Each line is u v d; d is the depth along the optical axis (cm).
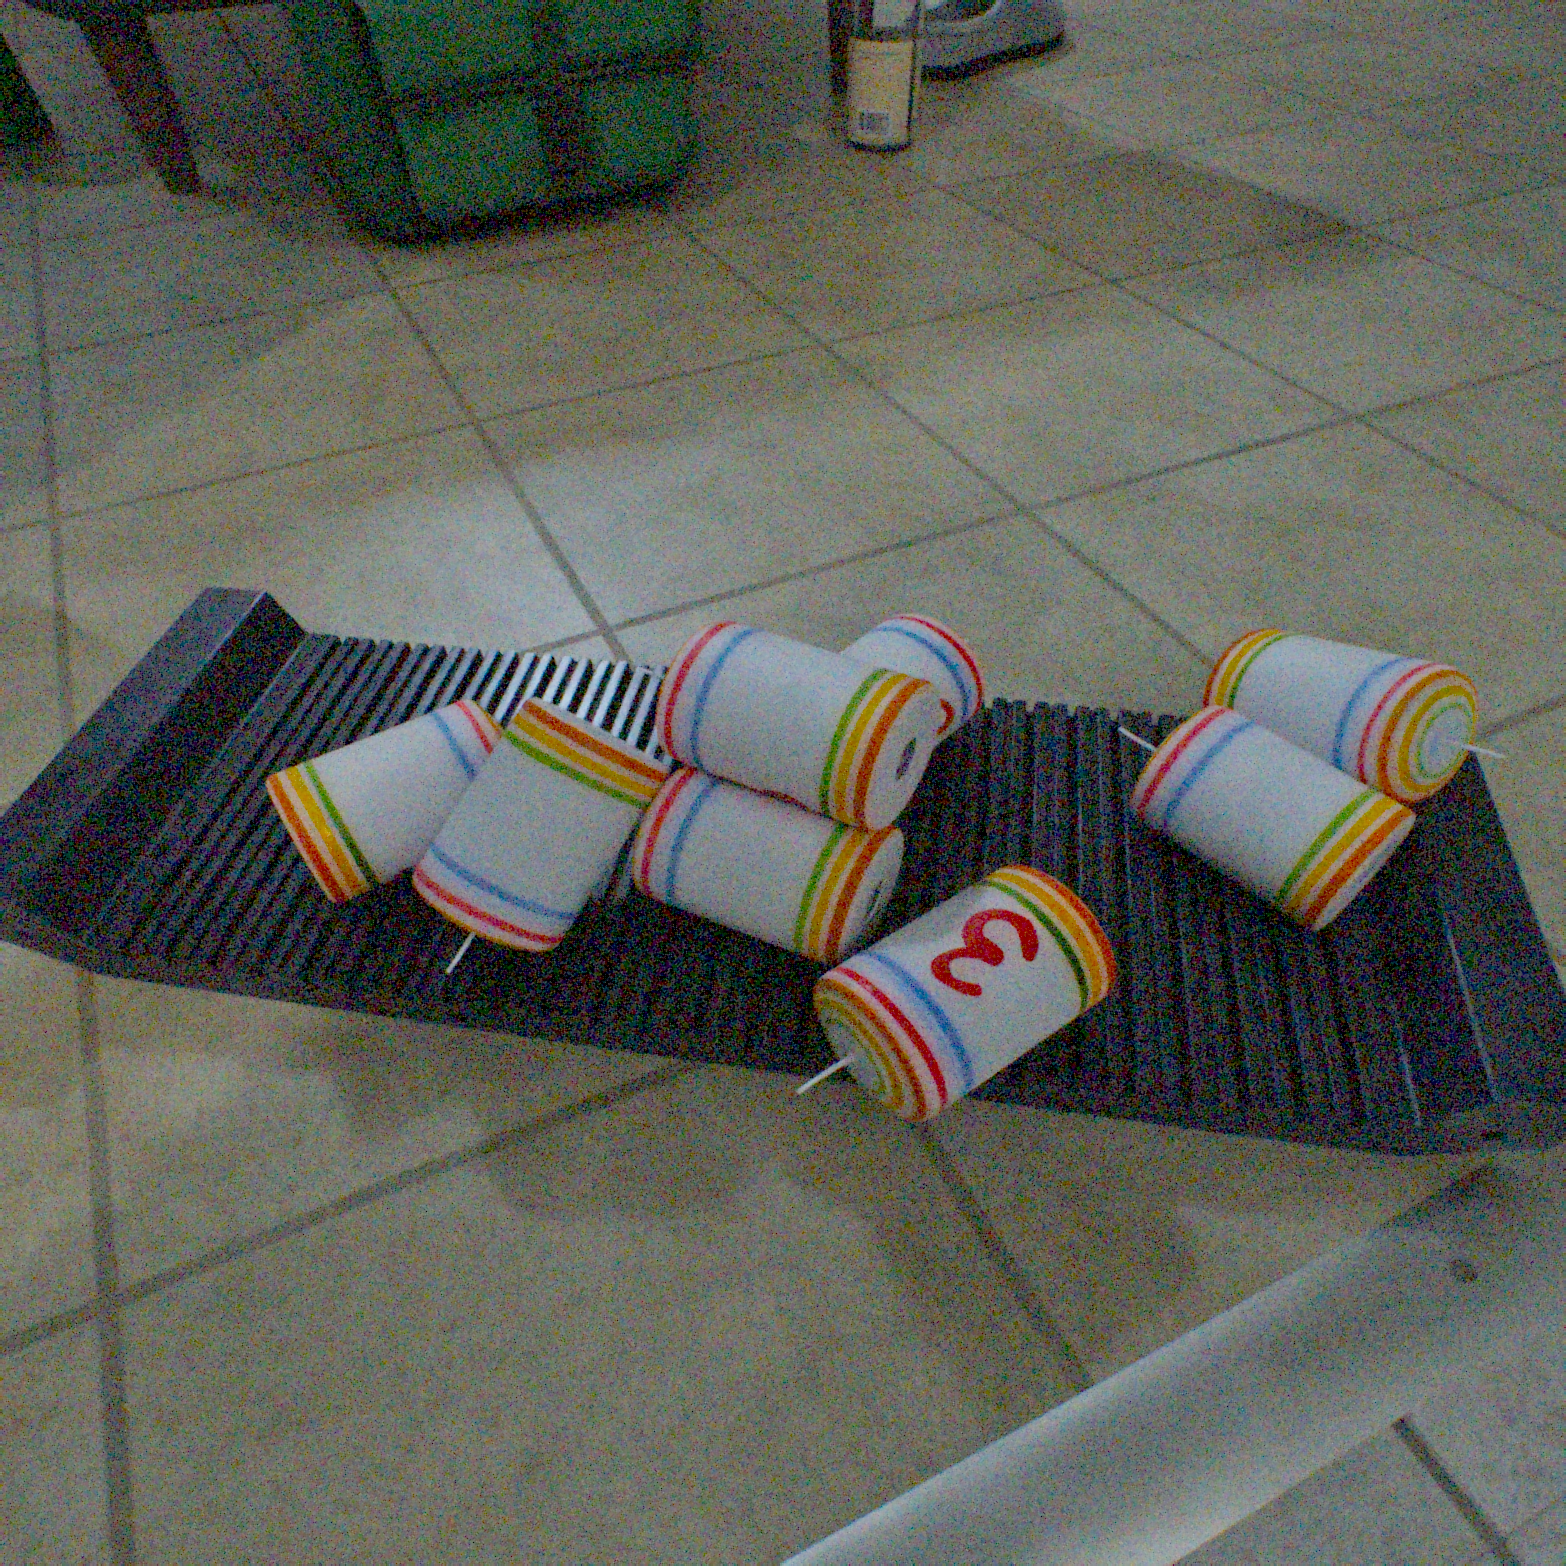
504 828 30.8
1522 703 45.4
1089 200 86.6
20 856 34.6
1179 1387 27.7
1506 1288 29.3
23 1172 32.2
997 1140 32.6
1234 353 67.8
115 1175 32.1
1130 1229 30.7
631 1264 30.2
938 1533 25.6
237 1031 35.4
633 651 48.4
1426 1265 29.7
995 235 81.6
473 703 35.8
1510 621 49.2
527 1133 32.9
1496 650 47.8
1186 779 34.1
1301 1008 32.8
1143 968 33.9
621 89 75.3
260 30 129.7
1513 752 43.4
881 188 89.0
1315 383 64.9
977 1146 32.4
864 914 32.1
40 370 68.4
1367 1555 25.5
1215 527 54.5
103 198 90.1
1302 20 126.1
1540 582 51.2
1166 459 59.1
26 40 126.9
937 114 103.0
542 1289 29.7
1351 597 50.5
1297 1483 26.4
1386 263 77.3
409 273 78.2
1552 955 36.8
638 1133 32.8
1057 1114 33.1
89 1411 27.8
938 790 40.0
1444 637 48.4
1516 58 113.2
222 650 41.8
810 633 49.1
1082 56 116.8
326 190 90.7
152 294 76.4
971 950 28.7
